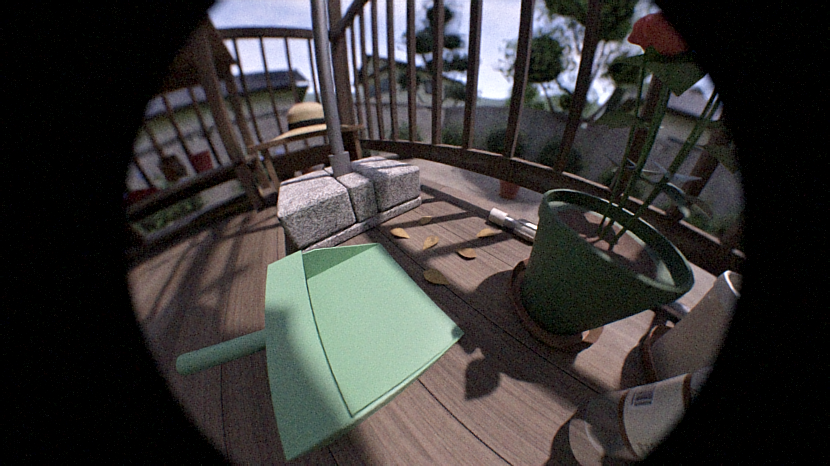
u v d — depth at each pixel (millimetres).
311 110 444
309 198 241
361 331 178
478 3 193
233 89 353
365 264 274
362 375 135
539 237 159
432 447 84
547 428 86
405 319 196
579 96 188
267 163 386
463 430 96
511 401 114
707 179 83
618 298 81
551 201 191
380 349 162
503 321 194
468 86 322
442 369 148
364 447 79
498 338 175
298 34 453
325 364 98
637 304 72
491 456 75
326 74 222
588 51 139
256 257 264
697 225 810
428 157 525
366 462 69
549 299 147
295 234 235
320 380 87
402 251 308
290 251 290
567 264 114
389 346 166
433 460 75
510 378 134
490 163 380
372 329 181
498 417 103
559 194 189
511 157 348
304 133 438
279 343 102
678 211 131
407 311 206
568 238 108
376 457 73
